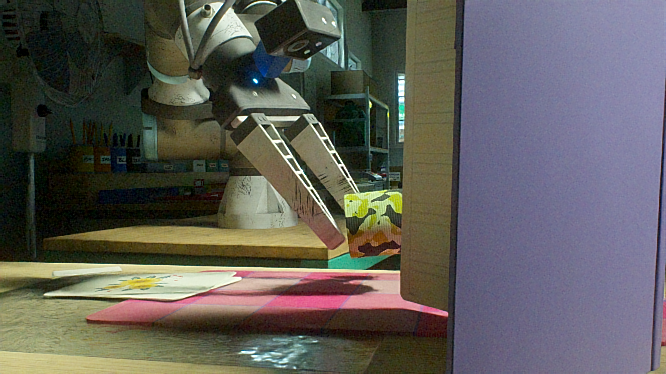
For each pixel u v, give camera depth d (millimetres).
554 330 242
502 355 216
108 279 604
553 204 235
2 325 439
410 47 437
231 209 938
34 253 1639
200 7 561
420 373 321
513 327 220
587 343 264
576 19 239
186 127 907
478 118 197
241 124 515
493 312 210
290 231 879
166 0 567
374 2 7647
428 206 428
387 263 5599
